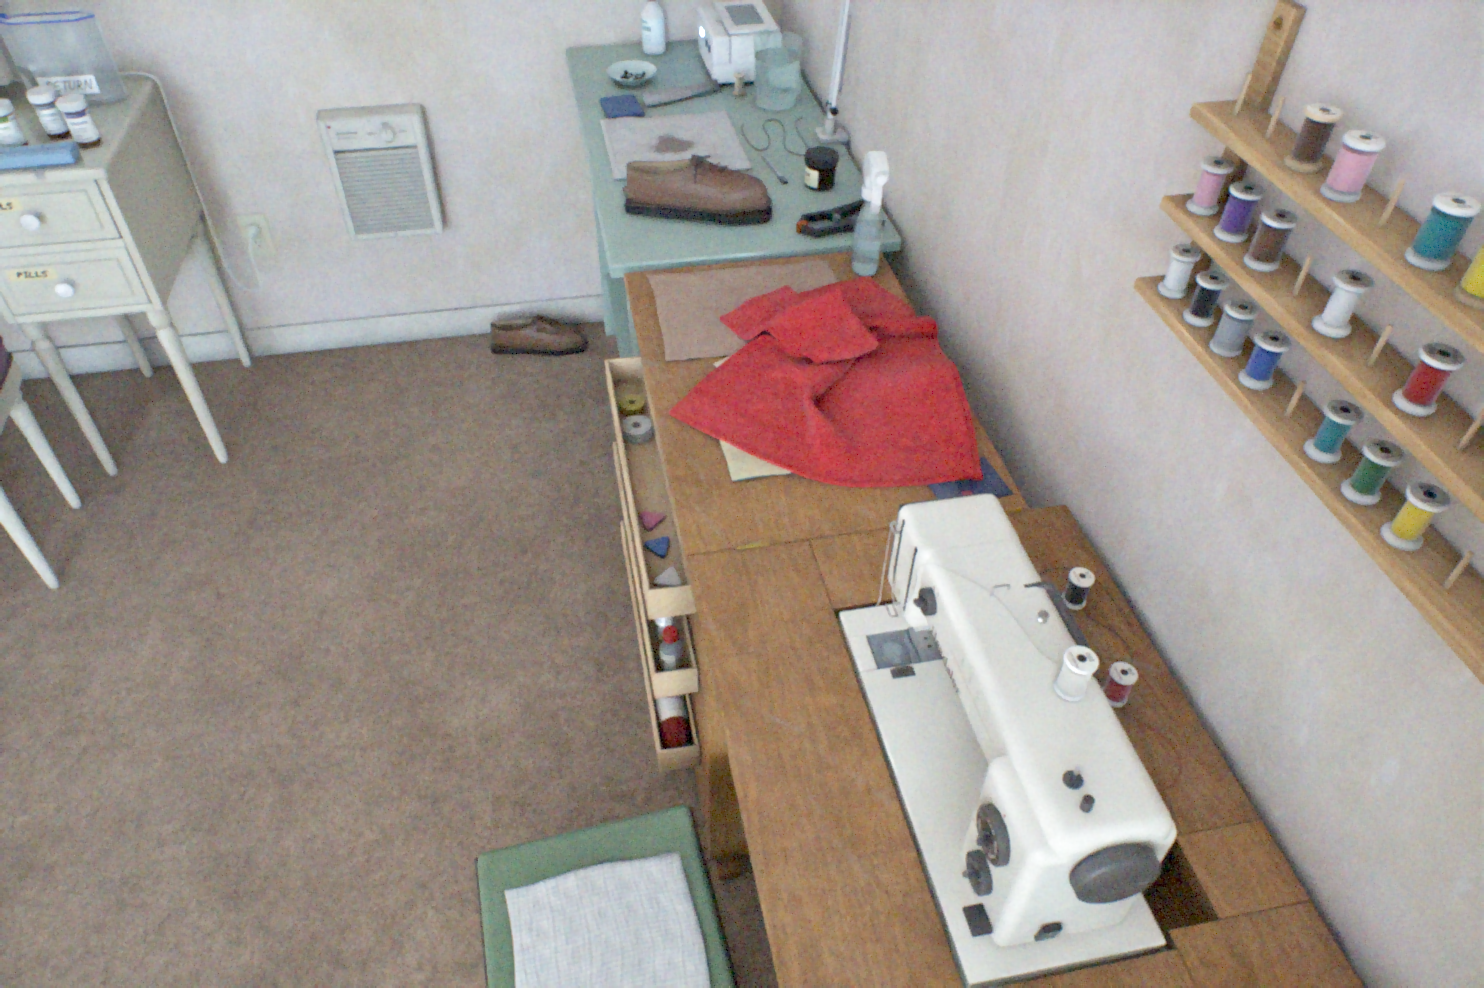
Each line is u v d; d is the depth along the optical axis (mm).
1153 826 764
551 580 2178
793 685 1067
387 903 1667
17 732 1893
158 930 1631
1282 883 916
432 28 2284
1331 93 786
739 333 1518
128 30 2170
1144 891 1154
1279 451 810
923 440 1345
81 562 2201
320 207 2513
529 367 2725
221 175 2414
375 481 2396
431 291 2728
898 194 1775
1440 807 770
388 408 2593
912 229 1728
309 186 2472
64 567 2190
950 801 972
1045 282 1283
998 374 1459
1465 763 742
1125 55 1049
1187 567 1057
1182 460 1041
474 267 2705
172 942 1618
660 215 1774
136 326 2633
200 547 2237
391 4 2234
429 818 1777
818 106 2128
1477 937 751
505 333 2725
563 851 1300
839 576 1178
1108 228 1123
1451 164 690
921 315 1738
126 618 2091
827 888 908
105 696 1953
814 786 982
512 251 2695
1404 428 686
